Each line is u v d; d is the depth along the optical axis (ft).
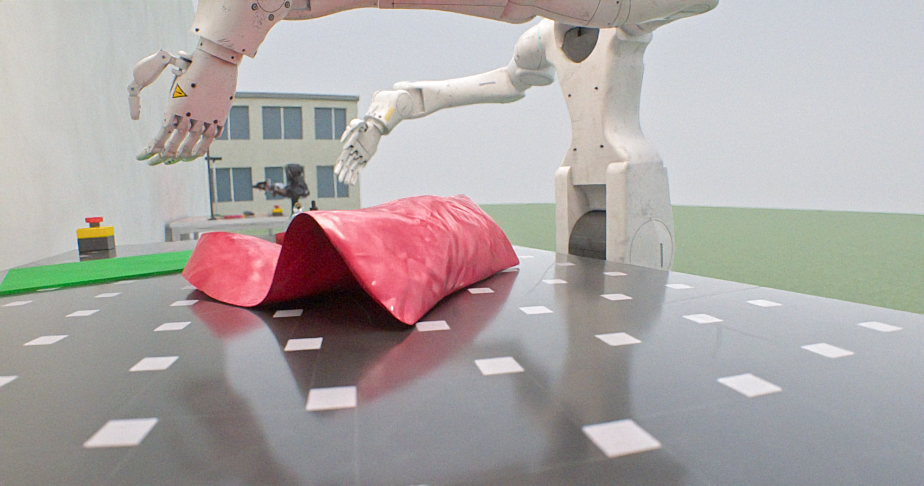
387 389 0.723
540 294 1.399
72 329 1.060
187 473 0.480
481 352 0.891
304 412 0.641
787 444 0.502
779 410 0.588
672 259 2.857
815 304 1.161
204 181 22.577
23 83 3.026
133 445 0.533
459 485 0.469
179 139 1.725
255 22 1.564
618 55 2.517
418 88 3.937
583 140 2.845
